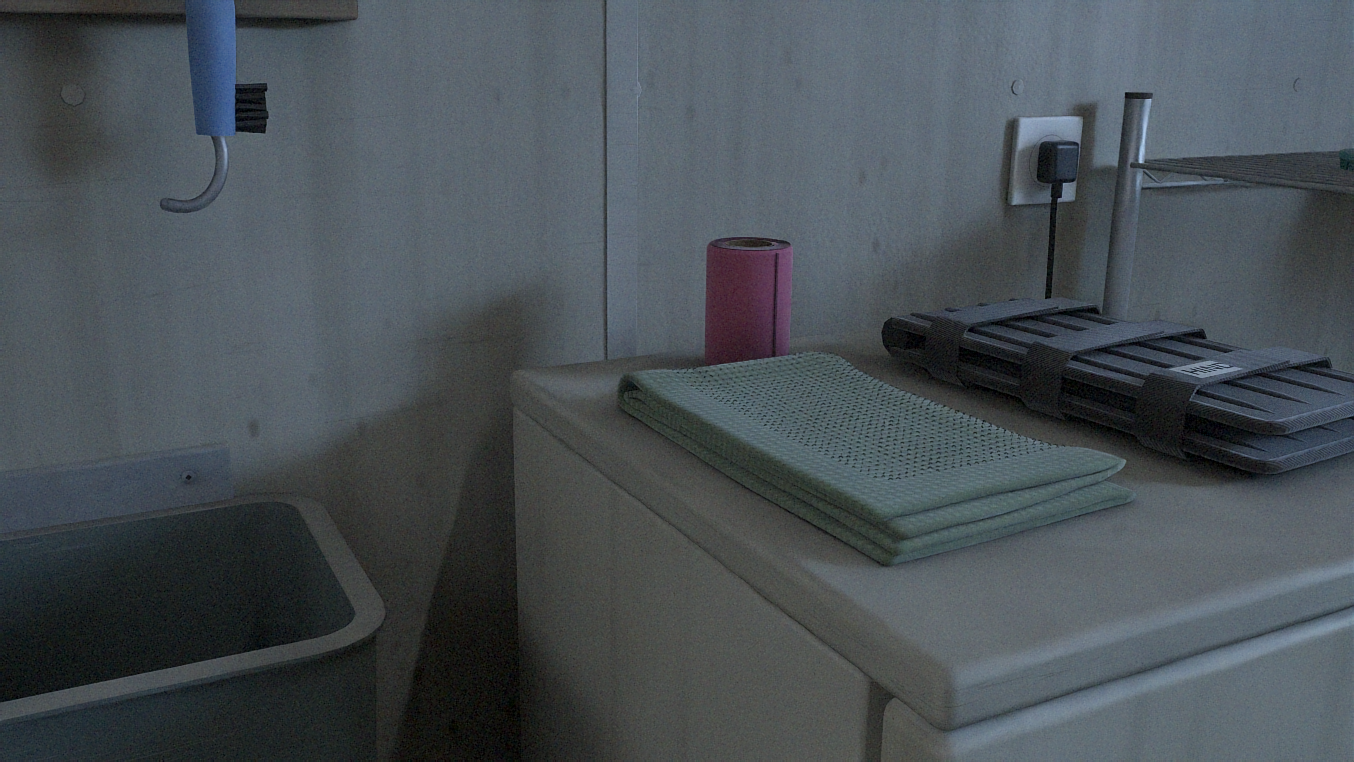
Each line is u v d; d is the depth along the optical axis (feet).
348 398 3.030
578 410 2.757
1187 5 4.015
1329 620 2.048
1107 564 1.971
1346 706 2.116
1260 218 4.442
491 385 3.200
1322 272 4.685
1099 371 2.623
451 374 3.141
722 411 2.510
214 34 2.480
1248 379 2.574
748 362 2.849
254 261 2.845
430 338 3.091
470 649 3.365
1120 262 3.978
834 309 3.654
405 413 3.109
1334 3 4.342
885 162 3.608
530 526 3.103
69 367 2.718
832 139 3.503
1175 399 2.435
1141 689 1.843
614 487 2.584
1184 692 1.888
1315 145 4.484
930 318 3.086
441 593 3.282
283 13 2.681
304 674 2.211
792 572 1.951
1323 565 1.984
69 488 2.737
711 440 2.420
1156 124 4.083
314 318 2.943
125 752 2.098
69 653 2.775
